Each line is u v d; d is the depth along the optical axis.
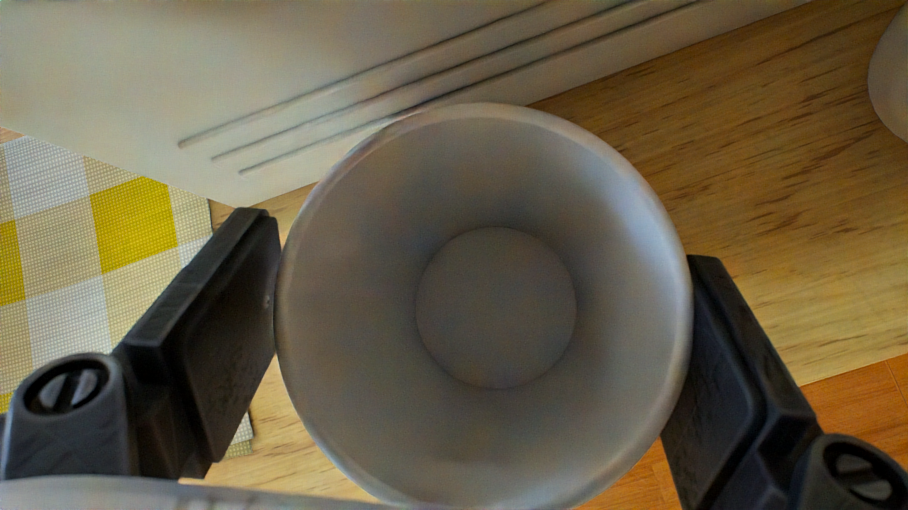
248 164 0.165
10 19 0.084
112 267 0.206
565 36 0.145
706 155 0.184
